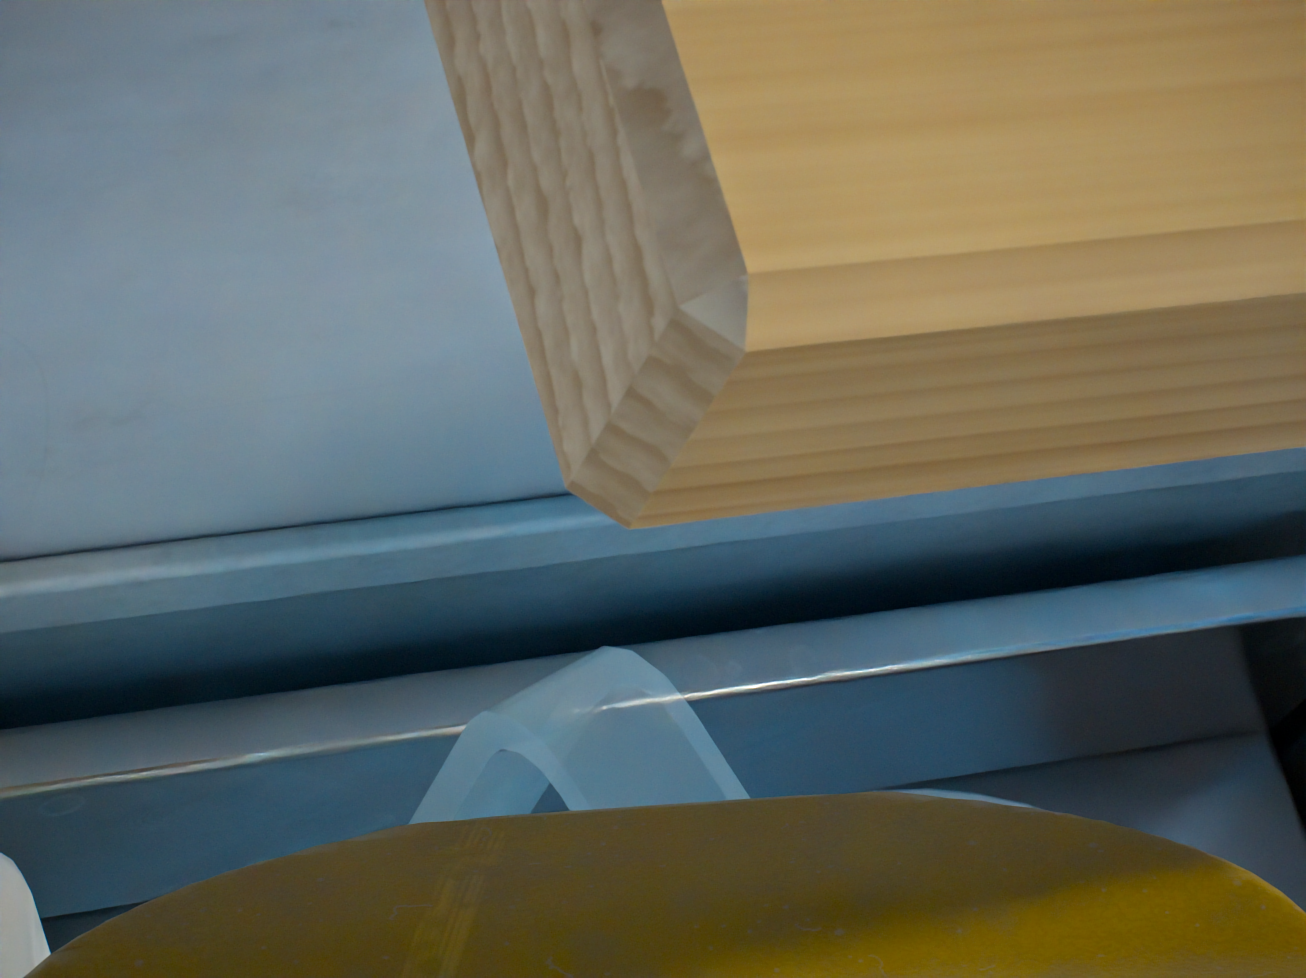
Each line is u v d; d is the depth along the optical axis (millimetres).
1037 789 718
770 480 145
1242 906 232
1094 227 138
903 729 678
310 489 577
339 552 587
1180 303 140
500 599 629
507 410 570
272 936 236
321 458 568
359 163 490
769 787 688
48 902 640
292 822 636
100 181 477
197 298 512
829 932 232
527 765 566
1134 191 139
